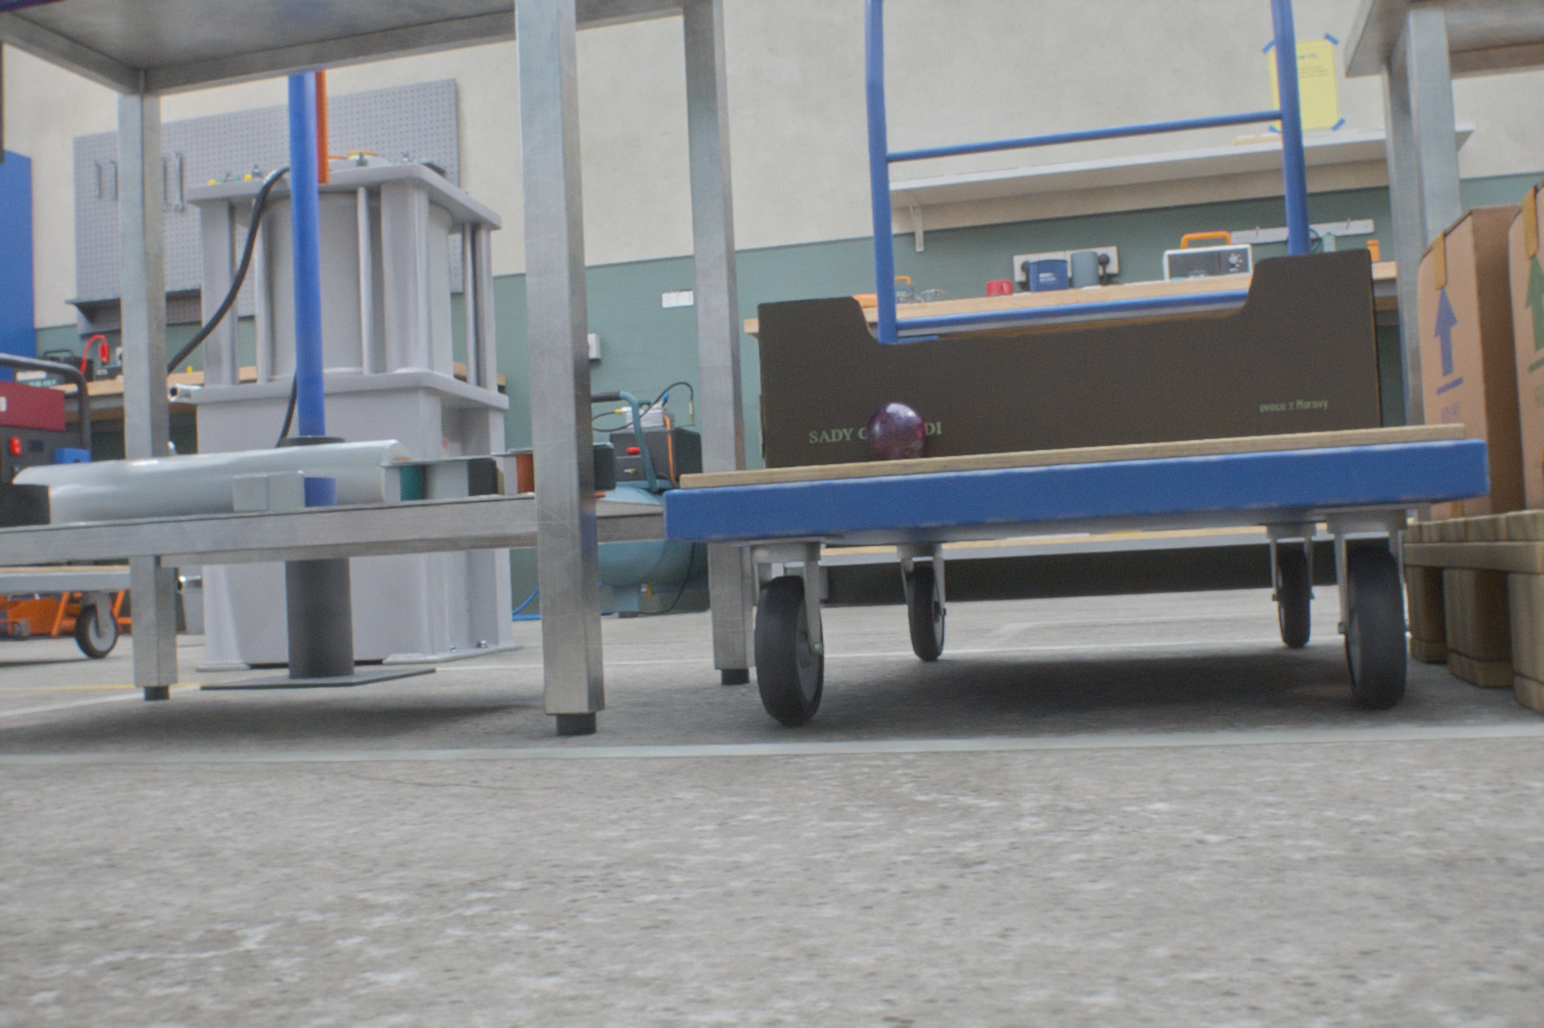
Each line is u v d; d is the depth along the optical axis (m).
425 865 0.695
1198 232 4.854
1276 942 0.484
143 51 1.853
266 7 1.738
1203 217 4.851
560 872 0.665
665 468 4.750
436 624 2.527
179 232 5.779
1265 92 4.810
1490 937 0.473
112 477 1.754
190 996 0.482
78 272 5.893
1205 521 1.464
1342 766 0.853
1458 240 1.372
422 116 5.528
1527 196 1.192
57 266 5.946
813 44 5.187
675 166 5.302
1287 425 1.167
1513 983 0.423
